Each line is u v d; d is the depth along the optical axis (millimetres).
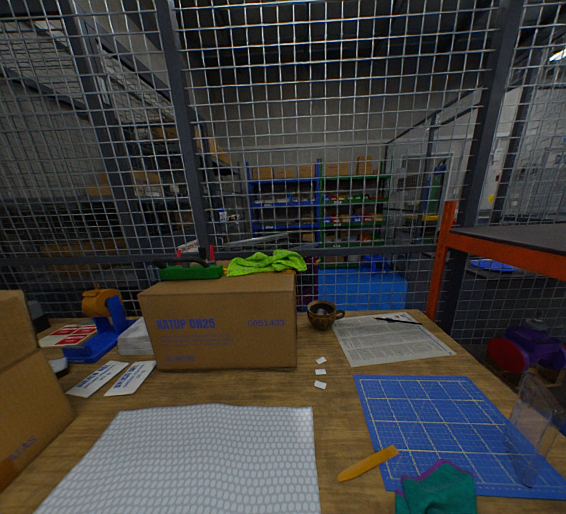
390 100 3402
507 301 905
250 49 2964
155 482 336
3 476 338
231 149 3615
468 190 718
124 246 1236
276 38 2786
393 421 415
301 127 3534
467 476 315
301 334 702
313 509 300
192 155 689
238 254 793
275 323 499
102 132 736
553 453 357
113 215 1497
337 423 417
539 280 874
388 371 538
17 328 357
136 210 864
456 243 667
